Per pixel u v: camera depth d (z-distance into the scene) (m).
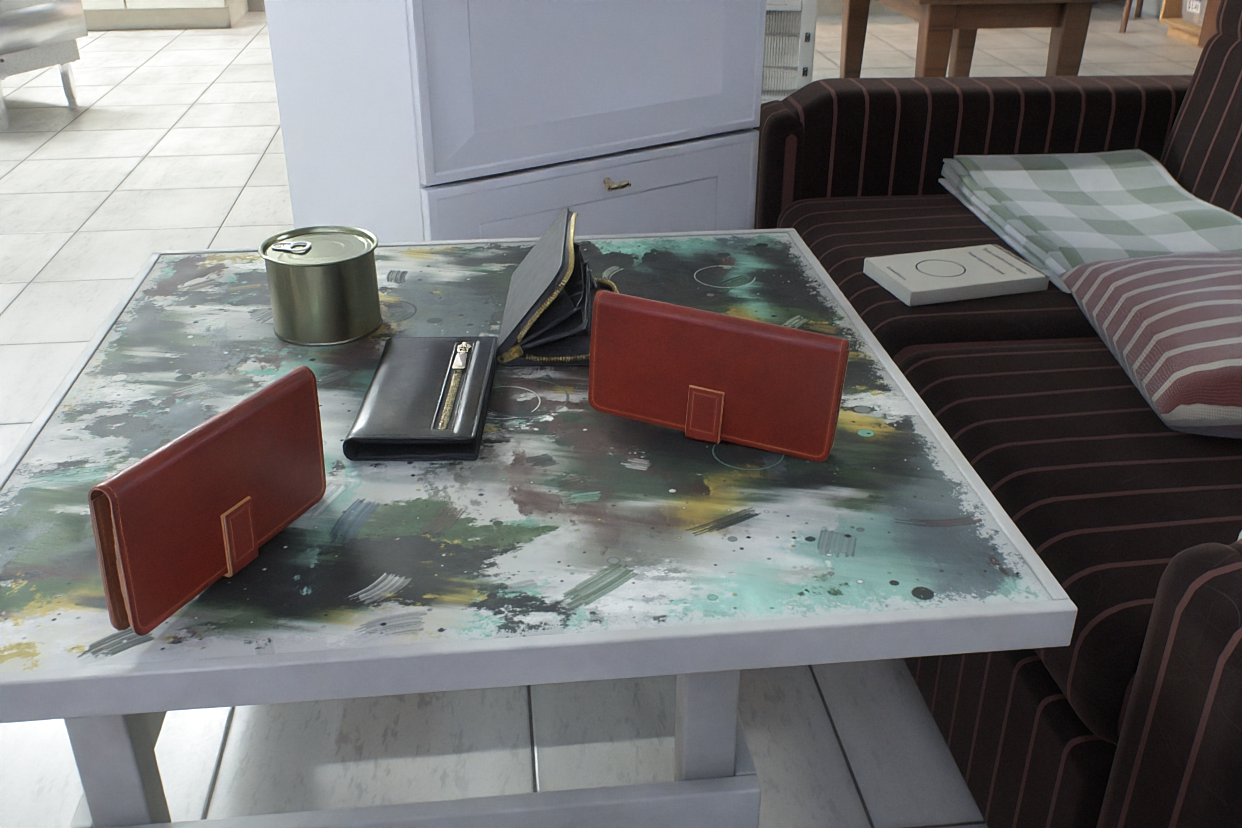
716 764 1.017
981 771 1.174
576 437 0.932
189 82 4.437
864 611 0.733
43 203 3.111
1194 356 1.148
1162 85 1.965
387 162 1.711
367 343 1.093
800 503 0.845
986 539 0.804
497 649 0.698
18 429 1.997
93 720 0.923
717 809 1.014
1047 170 1.861
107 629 0.716
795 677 1.435
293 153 2.039
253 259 1.291
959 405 1.259
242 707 1.387
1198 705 0.778
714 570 0.772
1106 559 1.000
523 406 0.980
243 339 1.101
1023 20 3.380
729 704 0.987
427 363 1.002
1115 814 0.894
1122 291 1.301
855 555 0.787
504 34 1.609
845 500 0.849
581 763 1.307
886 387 1.012
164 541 0.696
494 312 1.159
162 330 1.119
